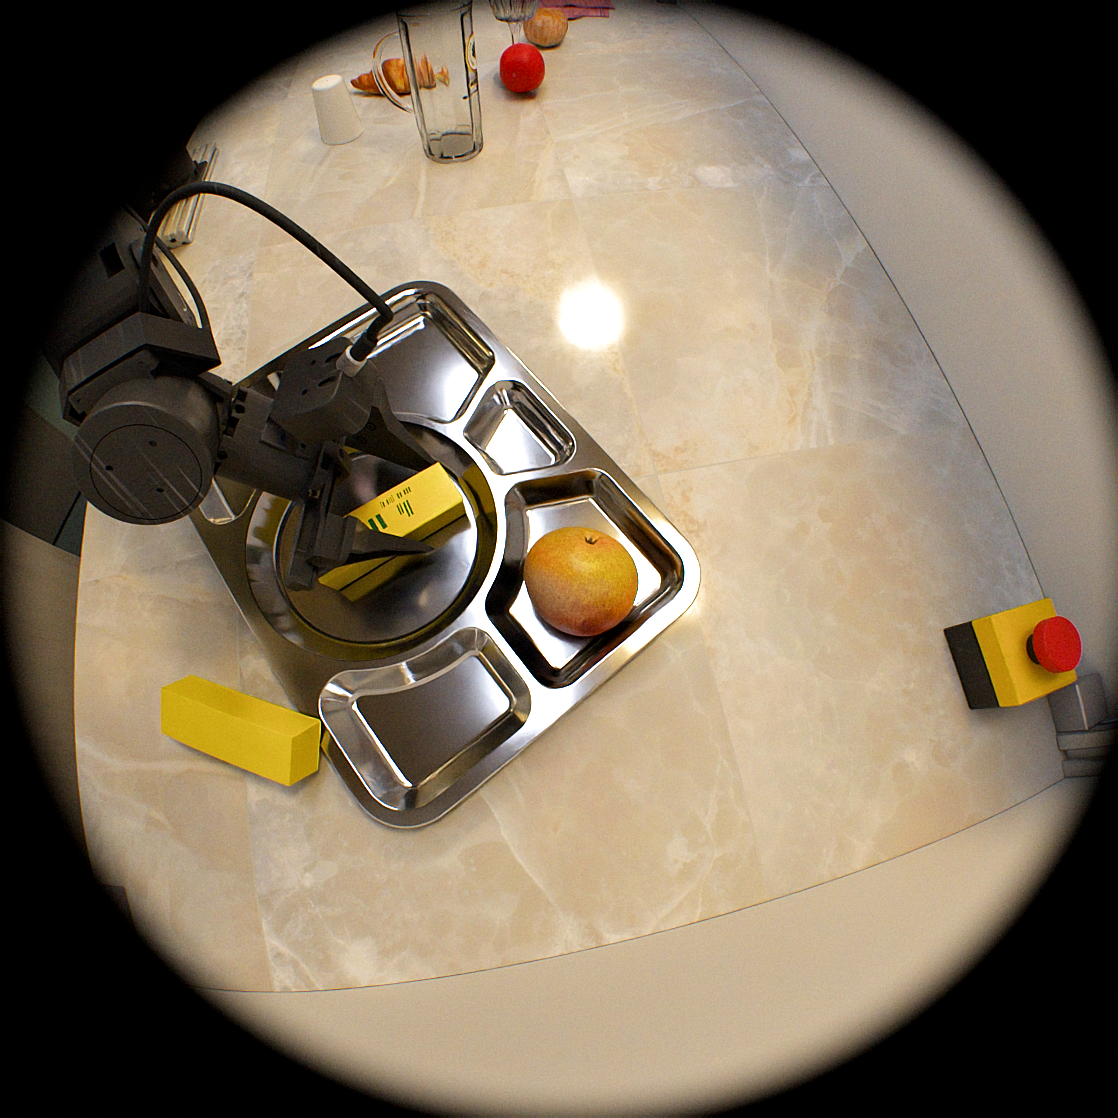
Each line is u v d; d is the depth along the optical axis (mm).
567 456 401
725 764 352
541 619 379
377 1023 247
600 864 329
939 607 393
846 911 277
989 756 356
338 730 333
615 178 538
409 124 567
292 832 327
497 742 333
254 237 499
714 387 450
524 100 588
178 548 388
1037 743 359
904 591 396
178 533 392
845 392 455
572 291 480
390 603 379
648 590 389
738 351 464
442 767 344
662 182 539
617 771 348
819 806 344
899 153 436
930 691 371
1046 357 352
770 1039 180
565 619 329
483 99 587
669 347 463
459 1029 235
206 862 317
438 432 400
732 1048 181
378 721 353
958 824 340
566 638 376
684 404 443
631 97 598
